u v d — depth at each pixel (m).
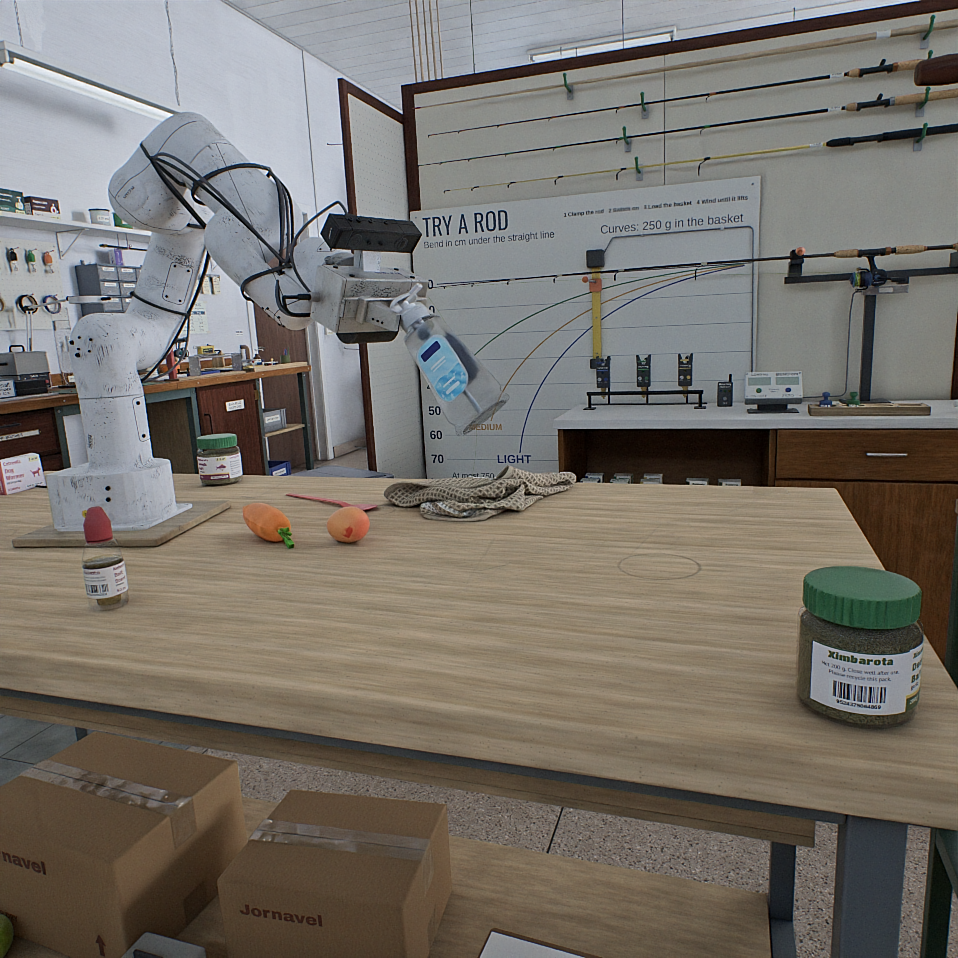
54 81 3.290
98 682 0.600
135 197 0.904
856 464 2.137
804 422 2.161
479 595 0.708
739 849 1.557
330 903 1.005
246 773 1.913
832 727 0.457
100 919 1.071
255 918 1.042
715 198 2.513
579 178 2.654
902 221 2.370
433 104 2.763
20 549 0.947
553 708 0.495
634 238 2.622
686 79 2.481
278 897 1.024
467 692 0.522
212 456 1.274
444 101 2.748
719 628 0.608
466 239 2.813
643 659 0.560
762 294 2.543
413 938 1.024
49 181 3.822
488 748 0.496
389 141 2.708
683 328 2.633
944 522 2.096
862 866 0.473
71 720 0.836
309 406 6.443
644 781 0.465
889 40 2.283
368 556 0.847
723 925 1.121
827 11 5.782
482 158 2.747
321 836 1.125
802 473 2.188
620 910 1.159
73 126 3.954
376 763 0.713
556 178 2.679
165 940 1.050
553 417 2.850
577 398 2.805
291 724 0.546
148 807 1.151
